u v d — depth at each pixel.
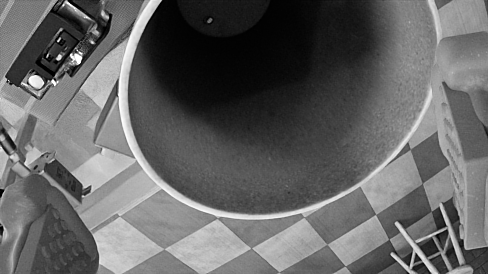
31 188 0.098
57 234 0.097
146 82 0.209
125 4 0.282
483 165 0.056
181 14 0.293
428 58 0.183
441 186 2.060
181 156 0.212
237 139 0.250
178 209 1.723
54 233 0.094
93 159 1.487
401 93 0.208
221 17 0.302
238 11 0.302
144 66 0.209
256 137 0.254
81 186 0.364
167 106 0.228
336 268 2.267
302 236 2.010
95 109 1.371
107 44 0.297
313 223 1.968
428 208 2.149
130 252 1.822
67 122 1.374
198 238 1.855
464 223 0.065
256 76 0.288
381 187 1.931
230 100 0.273
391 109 0.214
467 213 0.062
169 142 0.210
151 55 0.226
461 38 0.076
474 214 0.062
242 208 0.210
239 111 0.268
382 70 0.221
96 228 1.692
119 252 1.808
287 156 0.243
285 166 0.238
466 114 0.067
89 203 0.402
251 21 0.309
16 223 0.095
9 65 0.284
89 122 1.395
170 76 0.248
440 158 1.919
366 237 2.152
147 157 0.176
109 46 0.299
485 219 0.061
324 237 2.058
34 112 0.313
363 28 0.228
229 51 0.303
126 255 1.829
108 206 0.402
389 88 0.217
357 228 2.081
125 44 1.262
